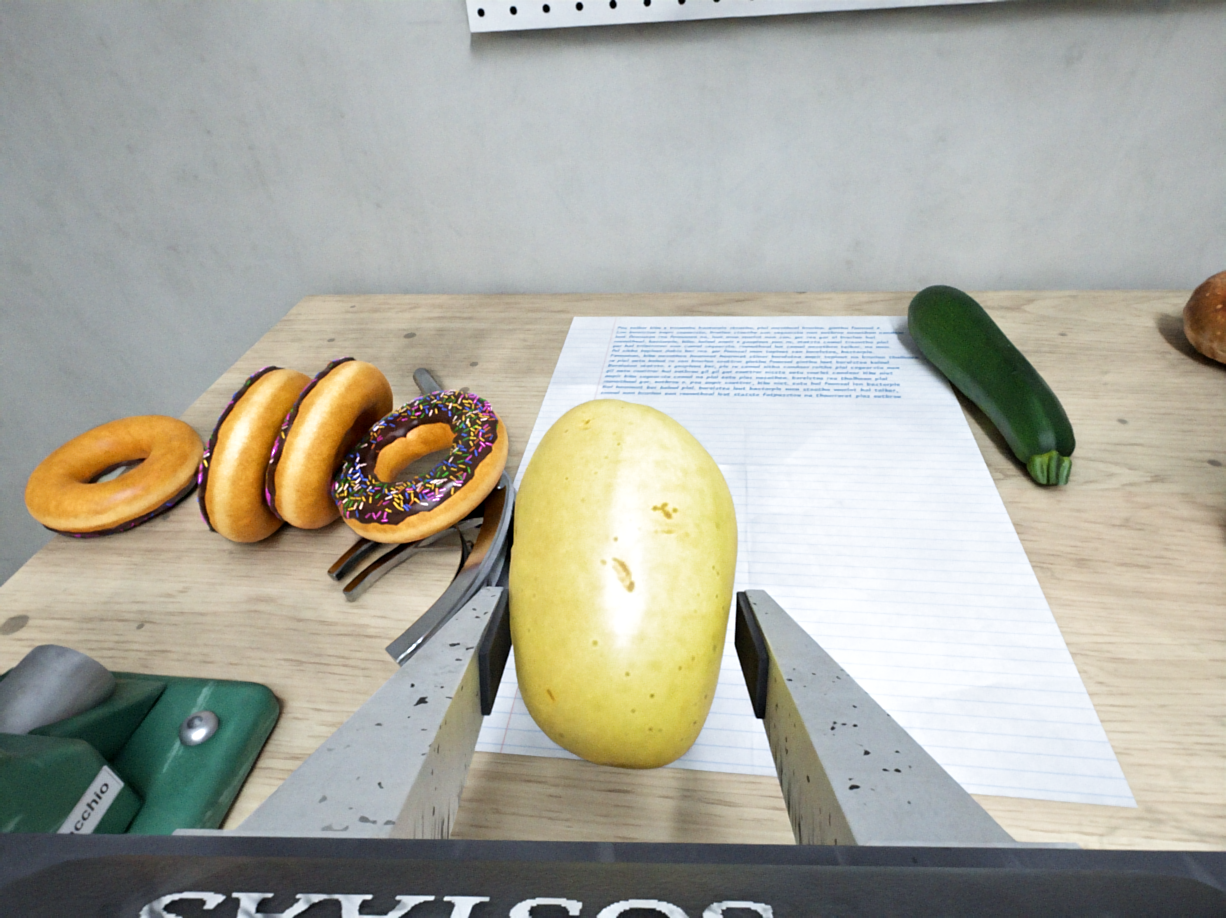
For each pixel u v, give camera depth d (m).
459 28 0.576
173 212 0.707
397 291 0.730
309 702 0.346
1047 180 0.590
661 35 0.561
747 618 0.164
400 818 0.098
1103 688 0.324
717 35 0.556
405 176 0.656
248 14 0.589
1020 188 0.597
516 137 0.622
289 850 0.066
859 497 0.434
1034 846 0.086
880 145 0.590
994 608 0.363
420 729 0.117
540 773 0.310
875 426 0.489
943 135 0.579
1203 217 0.593
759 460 0.469
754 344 0.588
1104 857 0.066
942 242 0.632
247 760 0.311
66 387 0.869
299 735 0.333
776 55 0.560
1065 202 0.599
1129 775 0.293
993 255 0.633
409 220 0.682
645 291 0.696
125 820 0.271
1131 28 0.521
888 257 0.646
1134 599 0.362
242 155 0.663
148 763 0.297
